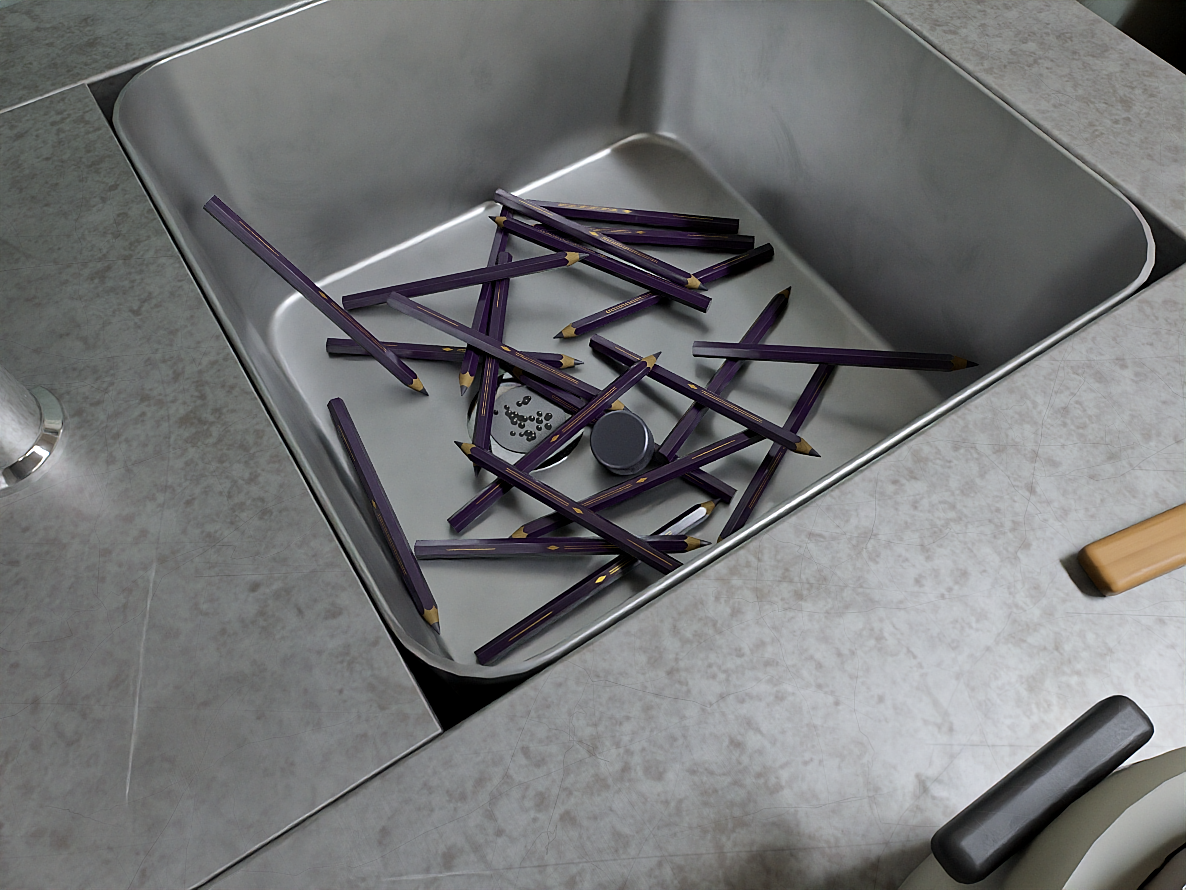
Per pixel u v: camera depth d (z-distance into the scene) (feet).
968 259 1.731
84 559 1.113
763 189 2.180
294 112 1.796
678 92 2.268
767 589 1.089
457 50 1.902
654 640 1.059
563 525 1.810
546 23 1.978
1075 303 1.544
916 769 0.986
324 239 2.066
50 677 1.040
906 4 1.650
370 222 2.105
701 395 1.885
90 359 1.263
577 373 2.021
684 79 2.230
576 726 1.010
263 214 1.927
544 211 2.176
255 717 1.016
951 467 1.172
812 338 2.067
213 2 1.661
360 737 1.005
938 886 0.754
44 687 1.034
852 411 1.968
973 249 1.710
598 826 0.958
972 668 1.041
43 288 1.326
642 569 1.787
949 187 1.692
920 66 1.624
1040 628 1.064
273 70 1.710
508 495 1.870
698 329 2.081
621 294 2.133
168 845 0.951
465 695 1.222
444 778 0.983
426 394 1.987
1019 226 1.597
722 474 1.892
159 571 1.104
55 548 1.120
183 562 1.110
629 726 1.010
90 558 1.113
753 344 1.950
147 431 1.204
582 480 1.887
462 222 2.246
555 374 1.944
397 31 1.794
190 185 1.746
